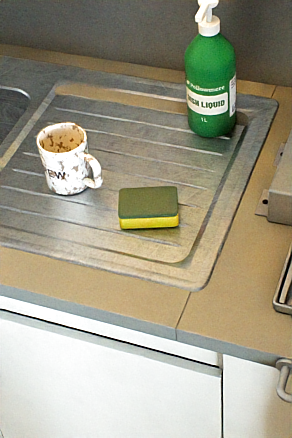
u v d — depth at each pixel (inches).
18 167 53.71
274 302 42.98
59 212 50.35
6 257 47.74
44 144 50.83
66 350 51.17
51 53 62.87
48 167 49.81
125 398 53.09
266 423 48.73
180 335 43.40
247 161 51.99
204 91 51.09
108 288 45.43
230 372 45.97
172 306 44.17
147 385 50.69
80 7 58.94
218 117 52.77
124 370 50.34
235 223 48.29
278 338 42.15
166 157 53.30
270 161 52.00
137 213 47.89
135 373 50.11
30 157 54.36
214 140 54.16
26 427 62.72
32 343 52.13
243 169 51.49
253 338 42.26
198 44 49.59
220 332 42.69
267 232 47.57
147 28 58.13
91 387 53.70
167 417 52.89
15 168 53.57
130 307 44.34
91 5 58.44
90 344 49.48
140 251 47.47
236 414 49.27
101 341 49.38
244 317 43.27
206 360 47.31
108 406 54.87
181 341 43.81
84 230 49.06
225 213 48.80
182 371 47.84
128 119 56.32
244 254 46.48
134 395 52.32
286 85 57.40
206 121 53.06
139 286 45.36
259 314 43.34
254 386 46.13
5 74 61.13
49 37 62.16
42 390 56.79
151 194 48.96
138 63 60.84
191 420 51.98
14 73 61.14
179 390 49.67
